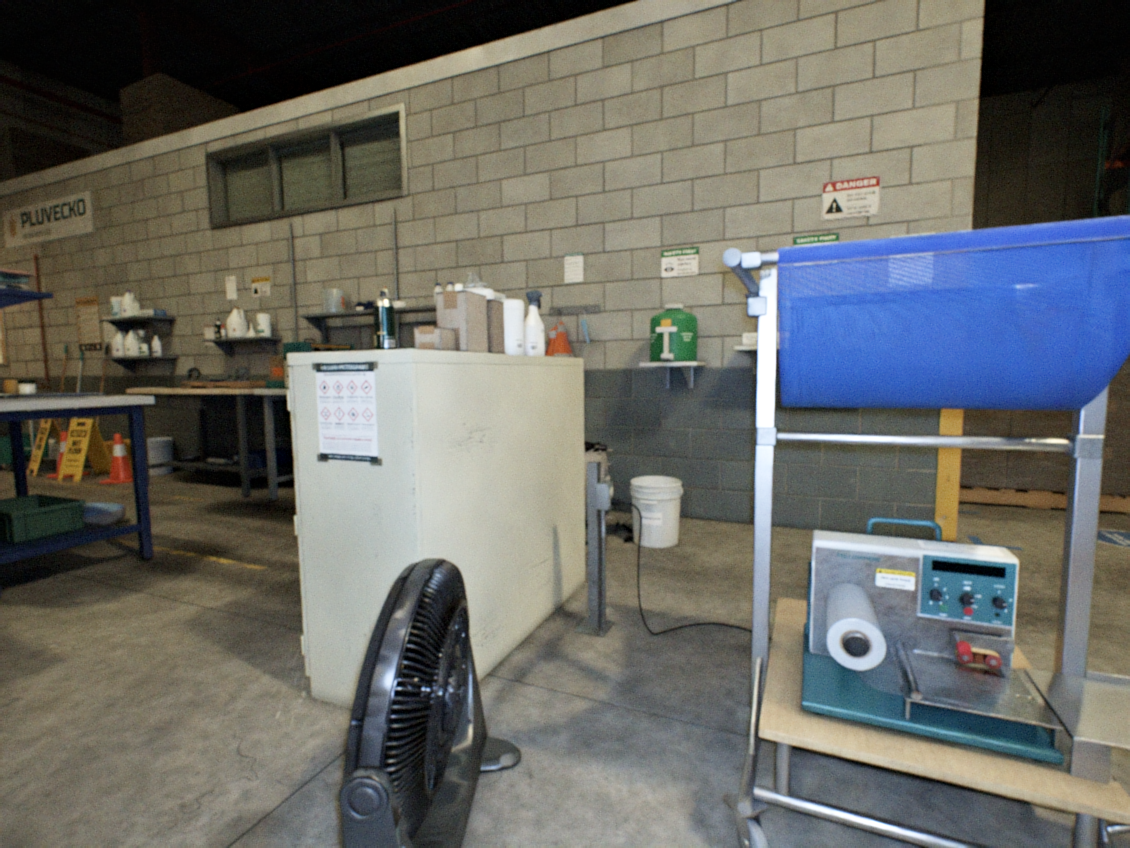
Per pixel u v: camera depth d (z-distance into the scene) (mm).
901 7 3083
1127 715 1009
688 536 3397
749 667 1887
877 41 3142
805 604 1673
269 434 4394
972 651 1168
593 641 2082
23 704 1720
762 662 1407
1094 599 2409
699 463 3758
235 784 1372
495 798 1318
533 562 2160
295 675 1869
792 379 1171
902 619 1243
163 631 2204
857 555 1267
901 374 1082
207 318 5593
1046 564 2844
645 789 1341
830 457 3433
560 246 4015
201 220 5498
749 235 3502
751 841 1127
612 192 3827
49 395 3039
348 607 1640
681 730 1560
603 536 2144
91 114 10097
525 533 2092
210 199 5402
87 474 5817
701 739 1521
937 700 1054
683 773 1393
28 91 8884
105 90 10205
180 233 5639
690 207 3630
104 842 1205
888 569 1245
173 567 2945
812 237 3359
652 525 3162
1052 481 3952
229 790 1352
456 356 1653
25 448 6161
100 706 1705
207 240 5490
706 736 1533
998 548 1226
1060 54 9427
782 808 1278
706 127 3547
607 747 1493
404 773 937
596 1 8026
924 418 3216
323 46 9045
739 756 1452
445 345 1648
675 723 1591
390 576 1564
